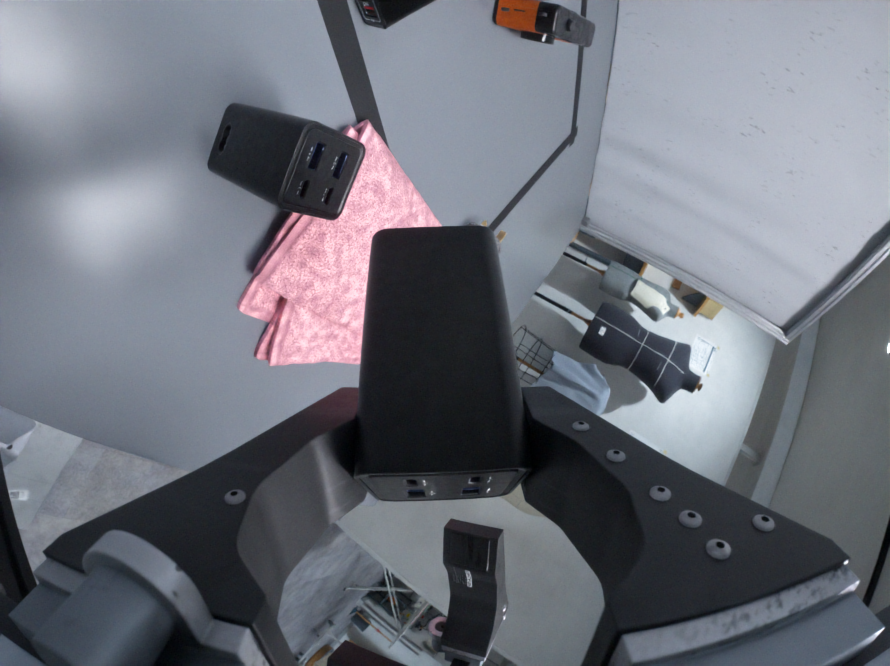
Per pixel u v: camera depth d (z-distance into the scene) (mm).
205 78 152
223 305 241
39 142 101
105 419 193
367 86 240
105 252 155
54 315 142
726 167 589
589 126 651
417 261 115
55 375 153
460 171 395
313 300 274
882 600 719
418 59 260
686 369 2214
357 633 5615
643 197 792
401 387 93
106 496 908
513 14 277
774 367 3053
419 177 346
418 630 5299
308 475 79
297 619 3173
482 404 90
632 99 617
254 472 67
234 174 167
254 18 151
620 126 682
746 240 672
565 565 2172
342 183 178
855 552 1022
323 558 2851
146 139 145
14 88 79
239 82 169
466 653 162
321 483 84
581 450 76
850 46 273
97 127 121
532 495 94
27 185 105
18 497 313
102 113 120
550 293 3042
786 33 333
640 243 910
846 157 395
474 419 88
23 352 132
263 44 165
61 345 151
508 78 367
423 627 5260
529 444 94
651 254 899
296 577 2578
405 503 2508
